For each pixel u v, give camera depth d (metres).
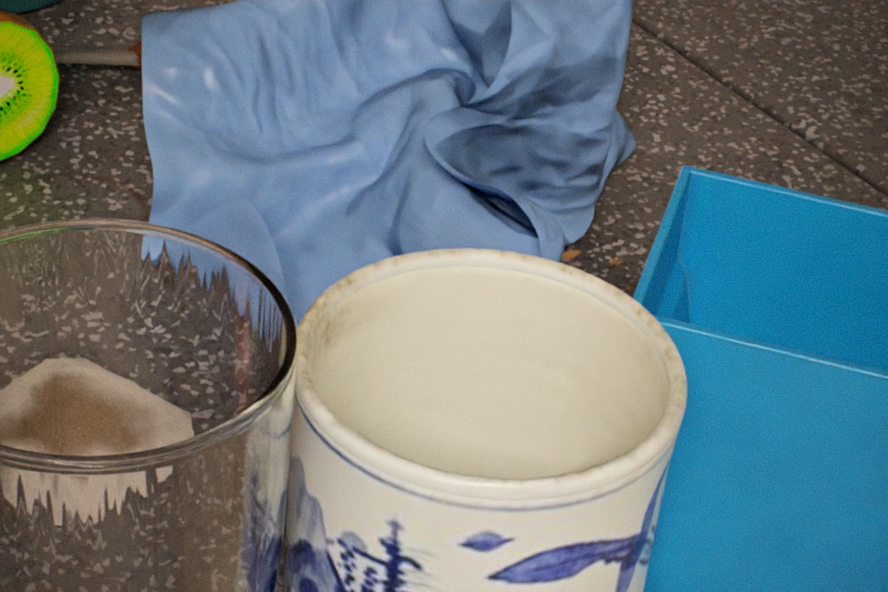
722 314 0.523
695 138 0.753
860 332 0.514
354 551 0.403
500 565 0.393
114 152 0.708
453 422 0.470
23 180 0.688
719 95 0.782
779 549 0.476
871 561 0.470
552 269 0.444
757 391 0.452
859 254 0.503
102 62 0.739
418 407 0.465
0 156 0.693
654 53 0.806
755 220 0.506
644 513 0.409
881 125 0.774
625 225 0.699
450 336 0.455
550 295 0.446
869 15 0.852
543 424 0.465
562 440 0.464
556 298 0.446
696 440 0.465
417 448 0.473
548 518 0.388
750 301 0.519
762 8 0.848
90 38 0.774
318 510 0.408
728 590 0.487
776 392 0.451
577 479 0.385
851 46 0.827
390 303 0.443
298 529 0.421
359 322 0.439
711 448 0.465
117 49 0.769
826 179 0.737
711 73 0.800
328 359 0.433
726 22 0.834
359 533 0.399
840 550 0.471
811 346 0.521
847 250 0.503
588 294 0.441
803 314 0.516
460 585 0.397
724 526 0.477
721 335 0.447
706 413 0.459
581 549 0.397
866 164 0.749
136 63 0.746
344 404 0.448
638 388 0.435
